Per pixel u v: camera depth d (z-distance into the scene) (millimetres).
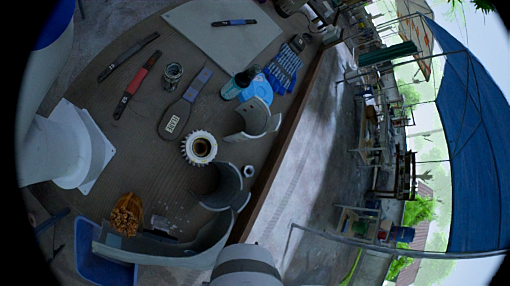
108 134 186
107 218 159
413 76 13512
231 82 304
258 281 89
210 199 286
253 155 412
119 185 193
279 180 1492
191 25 299
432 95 11391
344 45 3584
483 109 917
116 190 187
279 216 1448
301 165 1728
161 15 239
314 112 2005
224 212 317
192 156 264
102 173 170
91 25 355
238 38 397
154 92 256
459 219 1341
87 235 313
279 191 1479
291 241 1526
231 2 383
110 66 174
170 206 260
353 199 2753
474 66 725
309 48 675
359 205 3020
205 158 279
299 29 646
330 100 2368
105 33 480
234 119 384
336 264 2287
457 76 1766
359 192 3012
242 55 403
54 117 65
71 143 83
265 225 1327
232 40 383
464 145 1733
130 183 210
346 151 2599
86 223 324
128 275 414
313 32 710
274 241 1372
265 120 336
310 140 1882
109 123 188
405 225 3895
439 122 13898
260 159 426
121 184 196
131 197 190
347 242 1020
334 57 2827
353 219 2180
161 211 244
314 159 1905
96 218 140
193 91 296
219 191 318
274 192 1437
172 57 280
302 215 1677
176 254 235
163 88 270
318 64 608
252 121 377
